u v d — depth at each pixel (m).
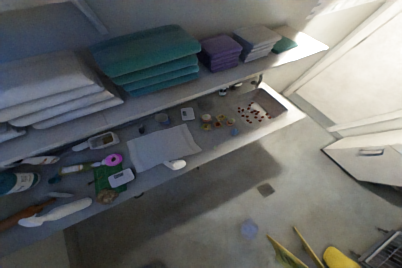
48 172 0.747
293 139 1.777
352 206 1.433
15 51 0.340
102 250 1.263
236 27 0.563
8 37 0.312
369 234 1.325
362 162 1.294
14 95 0.269
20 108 0.308
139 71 0.358
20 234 0.623
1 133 0.359
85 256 1.243
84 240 1.296
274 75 1.281
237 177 1.560
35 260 1.012
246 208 1.421
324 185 1.525
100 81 0.381
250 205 1.433
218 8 0.457
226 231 1.332
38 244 1.076
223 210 1.412
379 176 1.239
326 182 1.539
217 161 1.643
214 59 0.447
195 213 1.399
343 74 1.313
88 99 0.369
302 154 1.686
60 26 0.332
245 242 1.294
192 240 1.299
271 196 1.473
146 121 0.896
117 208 1.416
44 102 0.319
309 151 1.704
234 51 0.446
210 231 1.331
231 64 0.513
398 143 0.986
